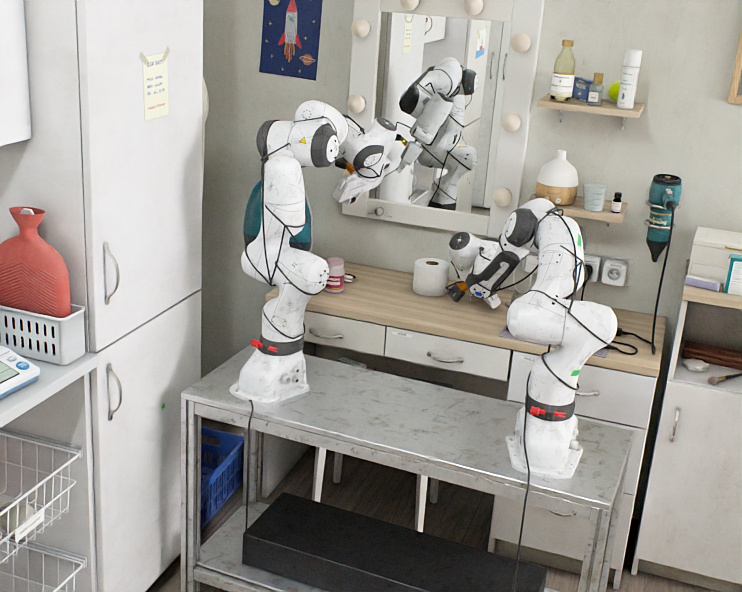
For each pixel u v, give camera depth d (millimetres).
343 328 2954
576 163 3011
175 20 2289
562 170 2864
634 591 2920
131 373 2373
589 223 3053
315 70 3212
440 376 3359
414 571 2539
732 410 2716
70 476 2322
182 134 2411
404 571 2536
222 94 3360
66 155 2069
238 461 3283
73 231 2123
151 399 2492
